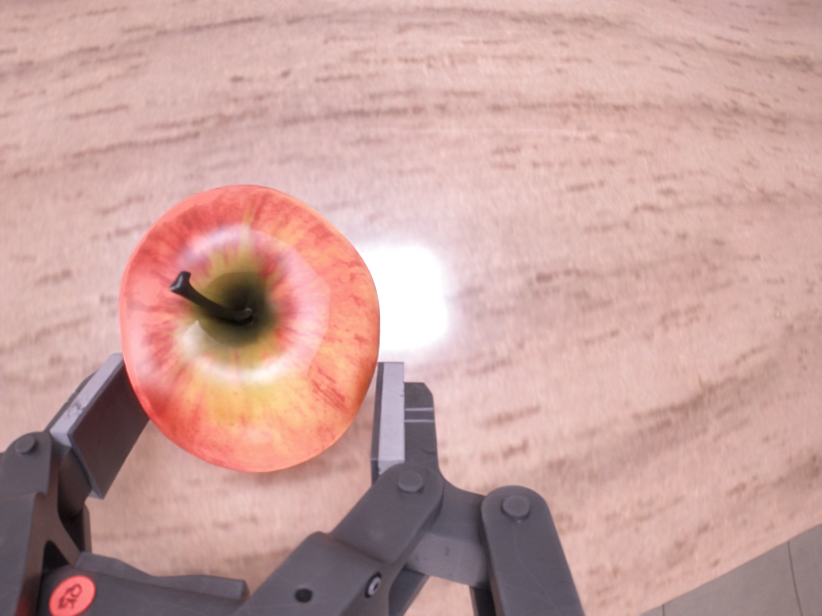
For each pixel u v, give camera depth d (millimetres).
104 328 148
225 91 175
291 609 56
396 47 193
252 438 97
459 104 192
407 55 193
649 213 198
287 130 176
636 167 202
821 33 276
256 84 178
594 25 220
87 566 63
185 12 180
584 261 186
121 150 162
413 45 195
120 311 101
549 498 163
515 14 211
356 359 107
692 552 168
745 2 263
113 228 156
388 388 112
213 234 98
